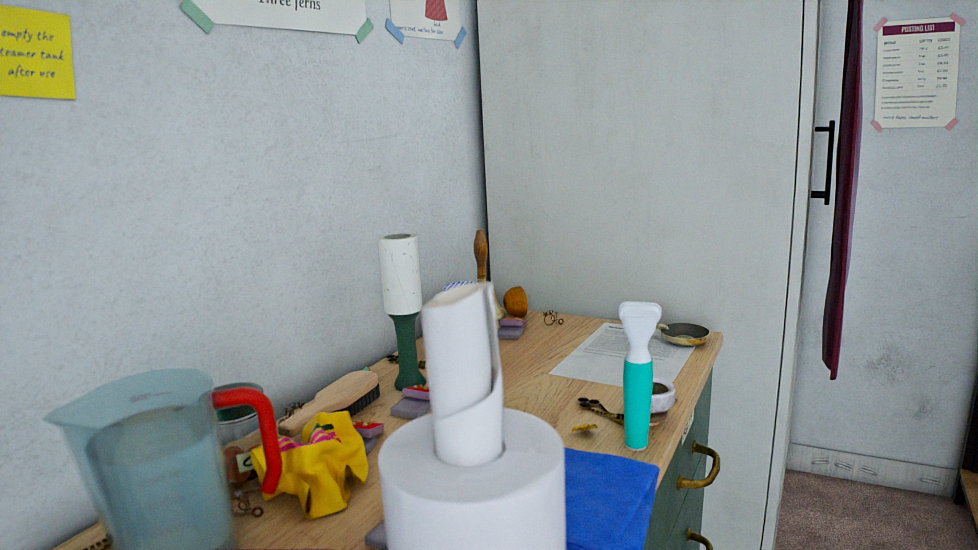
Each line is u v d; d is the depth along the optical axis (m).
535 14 1.075
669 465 0.743
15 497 0.518
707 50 0.957
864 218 1.790
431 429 0.452
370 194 0.929
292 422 0.694
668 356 0.914
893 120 1.689
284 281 0.792
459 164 1.146
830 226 1.842
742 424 1.080
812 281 1.906
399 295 0.800
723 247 1.022
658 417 0.705
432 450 0.423
